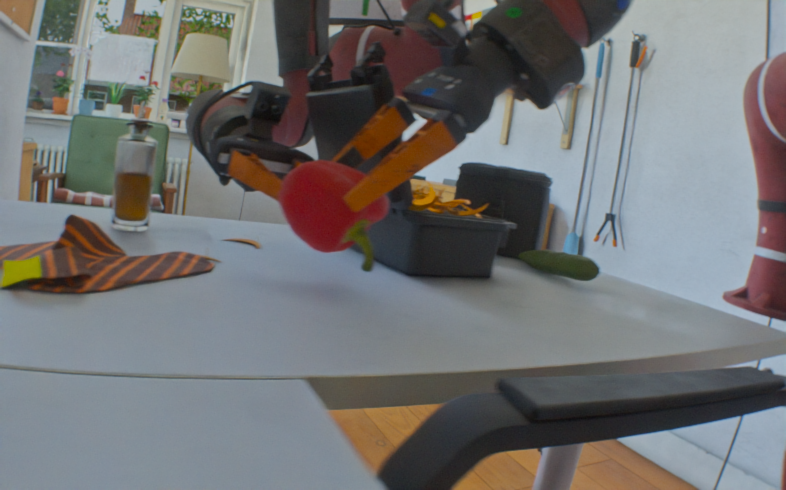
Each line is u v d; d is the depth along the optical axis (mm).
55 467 163
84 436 189
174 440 205
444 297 543
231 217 4105
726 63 1592
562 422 287
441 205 671
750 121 711
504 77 476
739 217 1545
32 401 202
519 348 408
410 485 265
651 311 618
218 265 527
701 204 1682
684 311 646
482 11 2421
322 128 683
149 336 311
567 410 283
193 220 785
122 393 233
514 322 484
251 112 614
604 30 486
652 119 1888
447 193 2375
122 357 273
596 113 2151
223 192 4044
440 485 266
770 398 372
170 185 2850
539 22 458
